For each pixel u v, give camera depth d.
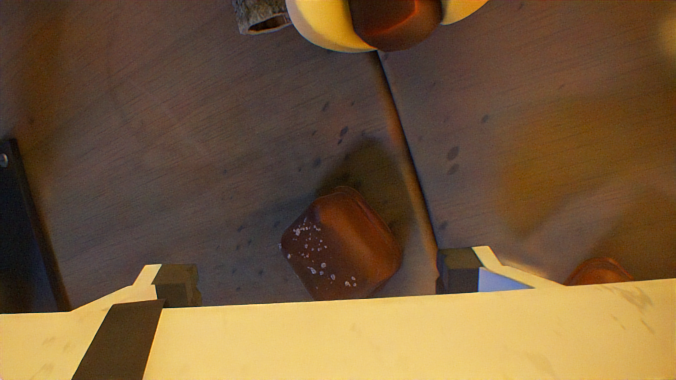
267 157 0.223
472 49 0.166
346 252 0.191
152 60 0.248
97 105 0.277
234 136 0.230
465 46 0.167
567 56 0.149
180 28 0.235
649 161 0.141
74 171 0.299
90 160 0.289
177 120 0.247
